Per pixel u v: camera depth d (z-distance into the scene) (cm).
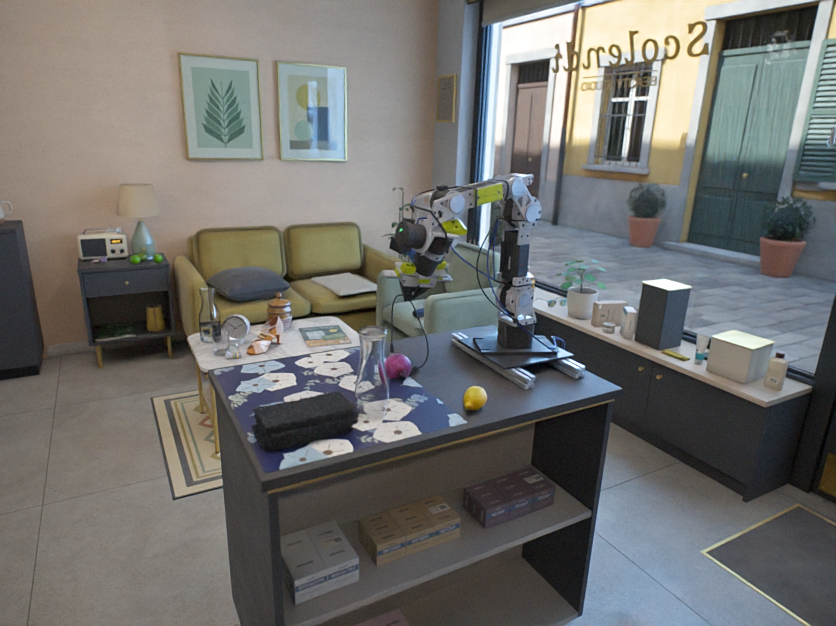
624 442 273.6
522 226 142.3
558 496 157.2
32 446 254.7
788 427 229.8
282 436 107.2
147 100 341.1
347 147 409.1
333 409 113.7
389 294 344.0
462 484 160.6
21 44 305.8
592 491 150.4
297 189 399.9
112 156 340.3
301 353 258.2
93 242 333.5
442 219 127.8
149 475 236.0
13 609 168.7
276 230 380.9
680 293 259.6
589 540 154.1
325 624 150.1
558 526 146.3
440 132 431.1
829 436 228.4
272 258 373.8
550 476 165.0
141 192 331.8
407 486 150.8
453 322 298.0
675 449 260.4
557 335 316.9
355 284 370.3
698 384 242.5
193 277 315.5
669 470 251.3
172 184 360.3
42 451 251.0
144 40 332.1
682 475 247.8
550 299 327.2
